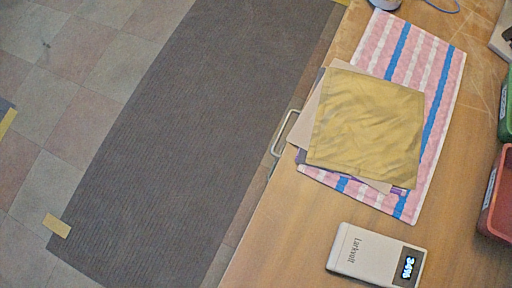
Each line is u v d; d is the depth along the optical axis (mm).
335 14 1654
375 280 504
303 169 576
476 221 545
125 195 1366
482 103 621
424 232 542
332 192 568
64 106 1504
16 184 1383
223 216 1337
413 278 502
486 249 527
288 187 571
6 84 1555
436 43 661
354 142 586
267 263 532
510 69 591
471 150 588
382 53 650
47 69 1574
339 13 1657
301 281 522
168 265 1277
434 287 511
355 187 565
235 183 1379
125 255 1286
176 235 1313
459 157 584
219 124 1462
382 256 516
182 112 1480
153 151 1425
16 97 1527
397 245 521
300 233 547
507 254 522
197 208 1348
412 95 615
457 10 695
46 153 1430
